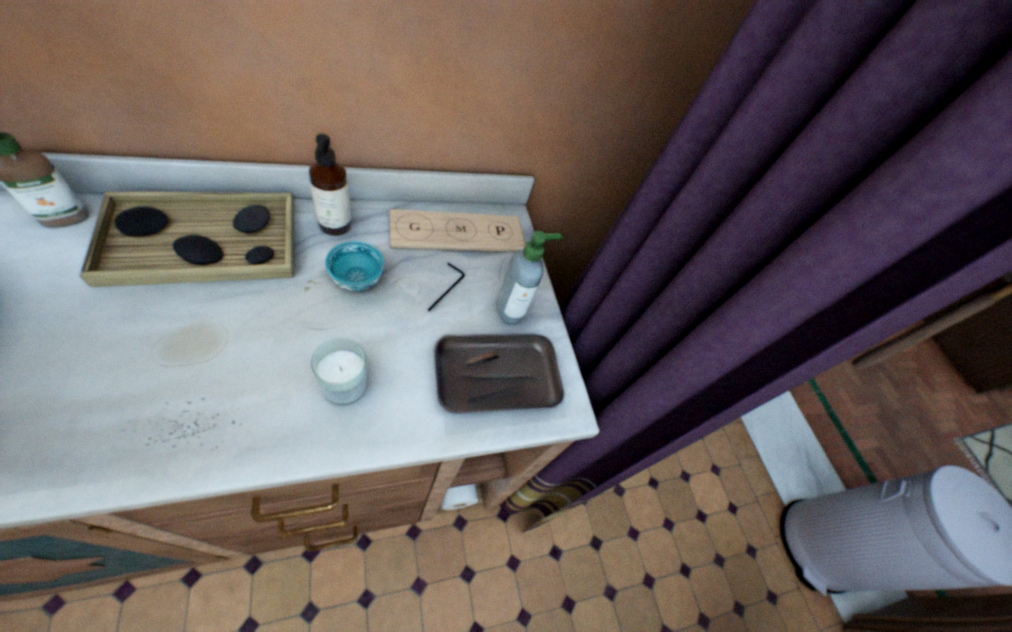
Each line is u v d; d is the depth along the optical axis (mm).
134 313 629
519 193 930
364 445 605
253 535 876
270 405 604
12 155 586
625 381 745
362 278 749
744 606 1451
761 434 1852
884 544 1277
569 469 945
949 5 283
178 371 599
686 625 1376
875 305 452
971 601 1365
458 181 867
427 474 740
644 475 1623
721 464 1726
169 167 711
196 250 677
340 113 712
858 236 344
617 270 717
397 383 666
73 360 576
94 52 570
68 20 535
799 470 1797
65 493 497
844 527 1396
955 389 2317
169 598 1123
